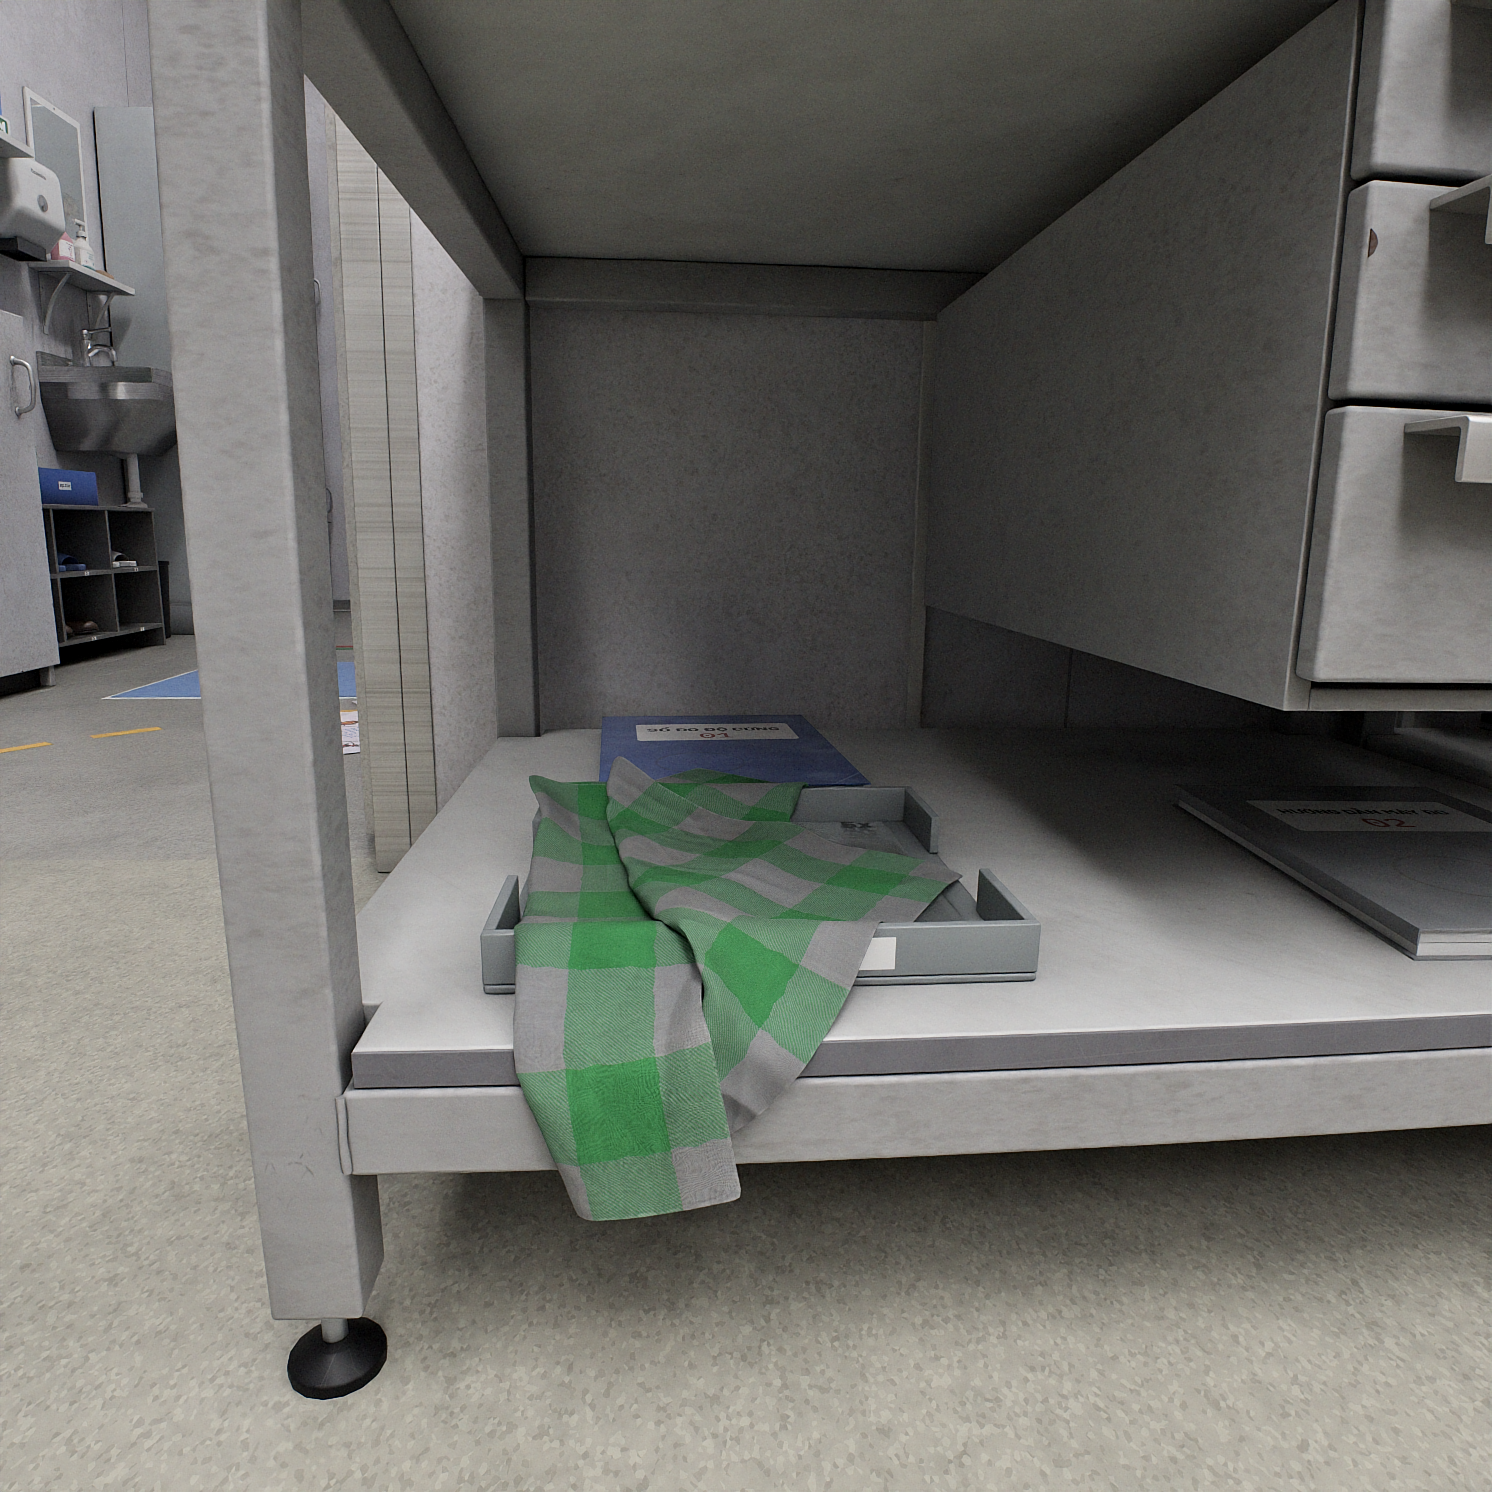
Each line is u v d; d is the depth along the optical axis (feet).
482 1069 1.338
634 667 3.566
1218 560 1.554
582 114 1.988
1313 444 1.317
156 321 11.286
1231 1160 2.009
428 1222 1.799
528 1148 1.362
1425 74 1.171
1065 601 2.163
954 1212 1.851
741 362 3.380
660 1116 1.309
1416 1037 1.454
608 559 3.480
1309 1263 1.714
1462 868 1.937
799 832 2.112
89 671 8.512
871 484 3.501
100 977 2.743
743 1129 1.383
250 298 1.112
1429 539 1.295
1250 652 1.469
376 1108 1.331
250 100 1.070
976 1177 1.955
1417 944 1.635
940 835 2.312
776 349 3.380
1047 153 2.151
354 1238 1.375
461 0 1.544
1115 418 1.910
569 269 3.062
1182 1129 1.444
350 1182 1.360
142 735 5.936
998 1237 1.784
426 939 1.683
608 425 3.387
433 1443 1.350
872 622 3.604
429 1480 1.295
